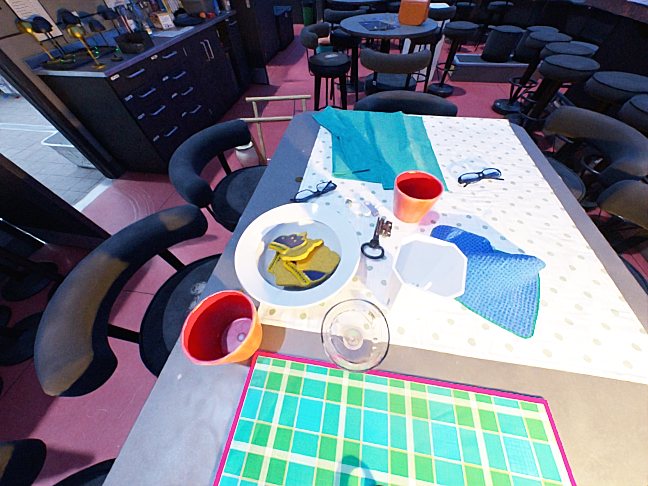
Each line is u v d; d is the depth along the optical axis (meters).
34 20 1.486
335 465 0.305
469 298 0.434
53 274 1.447
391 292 0.376
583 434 0.321
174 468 0.308
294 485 0.294
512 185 0.641
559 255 0.498
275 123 2.978
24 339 1.341
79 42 1.906
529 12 4.493
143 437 0.328
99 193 2.194
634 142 0.825
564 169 1.045
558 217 0.565
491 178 0.637
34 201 1.288
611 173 0.782
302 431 0.326
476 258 0.451
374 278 0.473
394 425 0.329
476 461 0.304
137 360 1.300
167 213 0.642
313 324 0.418
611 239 1.662
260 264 0.442
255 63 3.568
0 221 1.587
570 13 4.026
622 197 0.688
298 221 0.493
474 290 0.437
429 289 0.429
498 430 0.323
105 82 1.660
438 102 1.057
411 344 0.395
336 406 0.343
